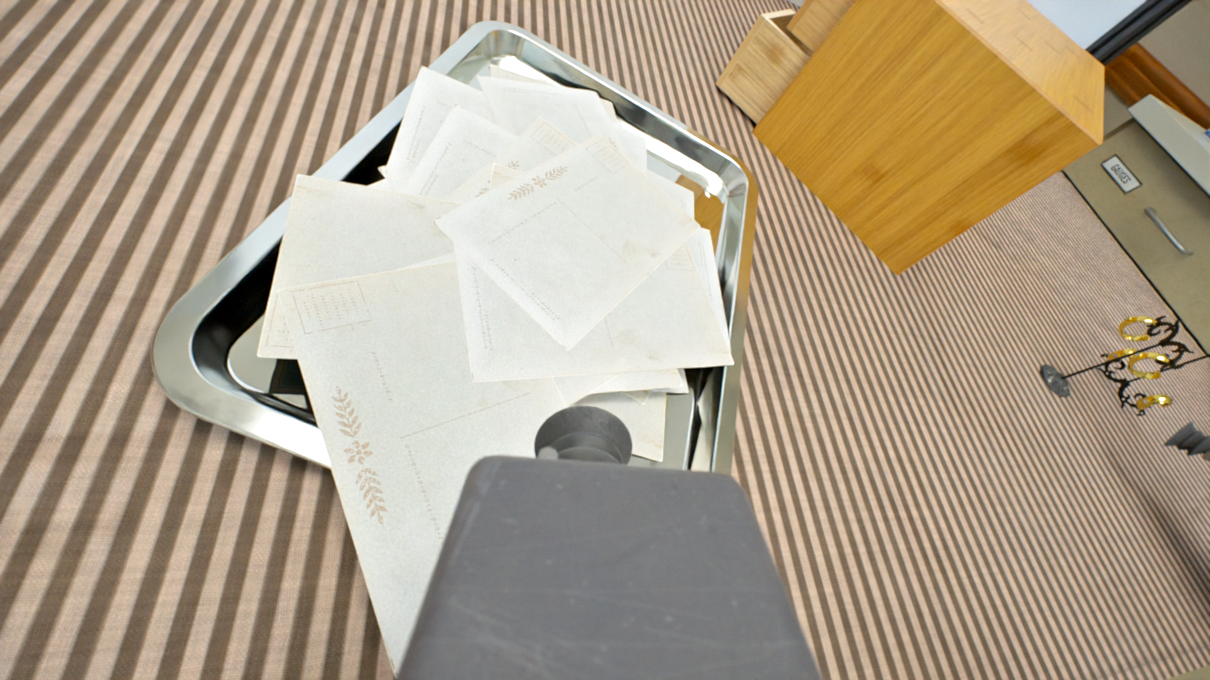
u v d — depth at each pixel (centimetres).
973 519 29.9
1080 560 32.1
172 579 14.5
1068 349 47.3
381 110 24.8
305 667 14.7
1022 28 39.8
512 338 21.1
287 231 19.4
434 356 19.3
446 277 21.3
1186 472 44.5
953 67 32.3
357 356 18.1
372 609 16.0
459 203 23.7
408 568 15.5
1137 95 138.5
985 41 30.8
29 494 14.2
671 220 29.6
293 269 18.8
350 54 28.1
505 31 32.7
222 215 20.5
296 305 18.1
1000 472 33.3
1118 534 35.3
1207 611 35.0
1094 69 45.5
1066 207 70.6
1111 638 29.6
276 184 22.2
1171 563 36.2
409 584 15.3
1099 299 57.4
